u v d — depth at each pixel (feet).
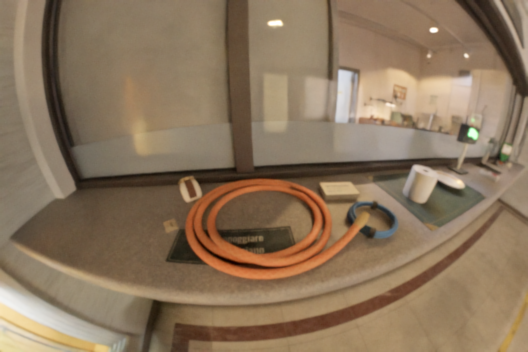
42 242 0.457
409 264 2.967
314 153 1.504
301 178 1.412
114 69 0.922
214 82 1.166
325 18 0.935
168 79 1.088
